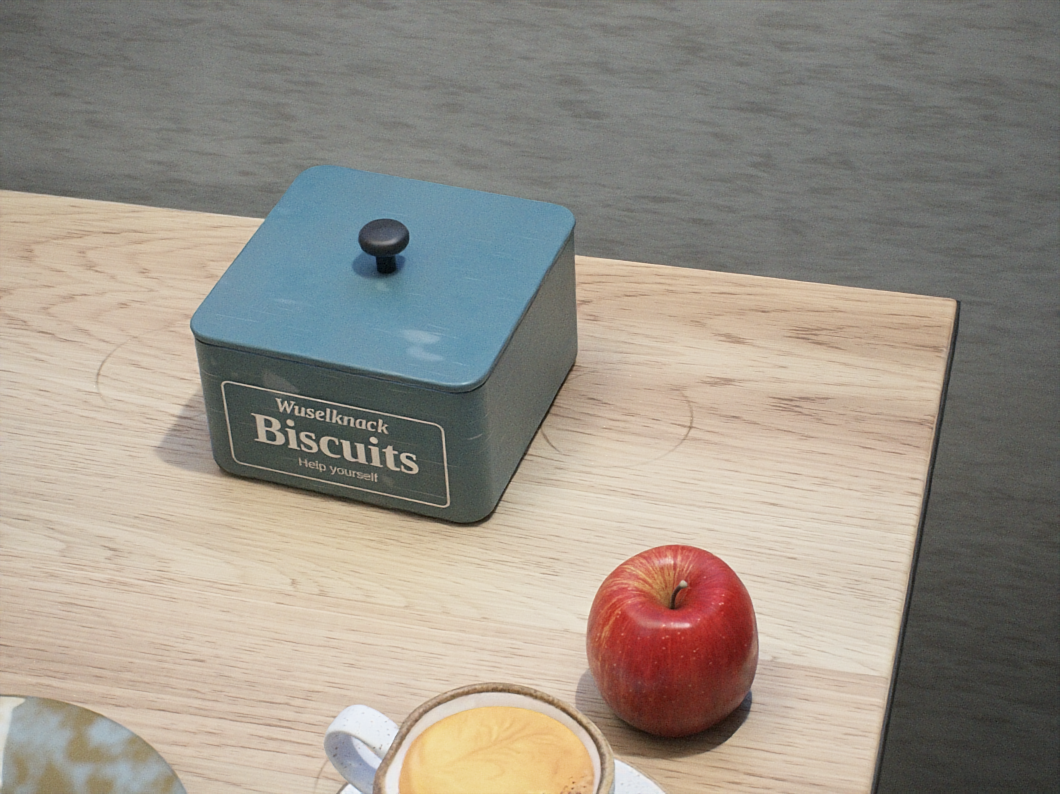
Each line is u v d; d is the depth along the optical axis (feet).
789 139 4.769
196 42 4.961
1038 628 5.454
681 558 3.373
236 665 3.551
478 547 3.732
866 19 4.553
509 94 4.860
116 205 4.494
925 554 5.391
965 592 5.436
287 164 5.111
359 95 4.950
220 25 4.919
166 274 4.318
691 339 4.119
